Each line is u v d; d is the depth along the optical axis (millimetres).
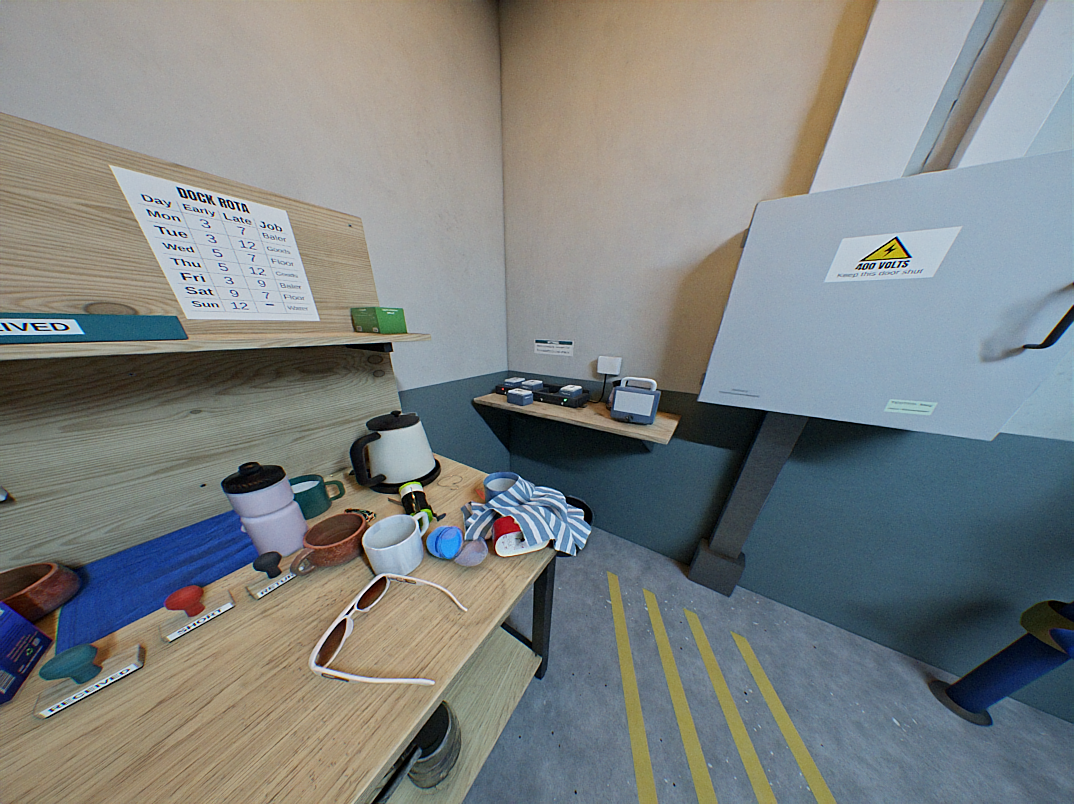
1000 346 543
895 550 888
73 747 269
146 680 319
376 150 766
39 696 292
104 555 482
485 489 581
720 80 736
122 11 444
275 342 445
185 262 471
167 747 270
